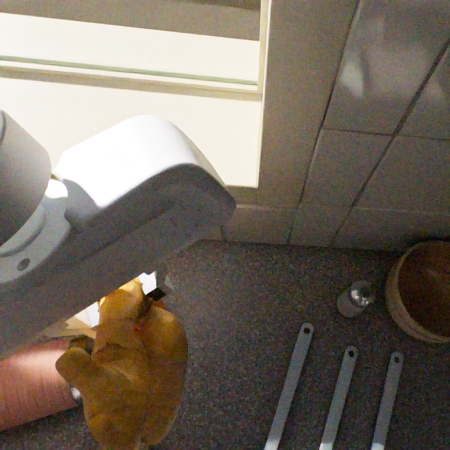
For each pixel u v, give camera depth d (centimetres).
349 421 55.0
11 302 22.7
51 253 20.5
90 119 47.4
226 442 52.3
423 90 31.0
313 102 32.8
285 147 38.9
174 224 24.9
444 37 26.3
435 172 42.0
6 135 17.5
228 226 56.7
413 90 30.9
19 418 45.4
